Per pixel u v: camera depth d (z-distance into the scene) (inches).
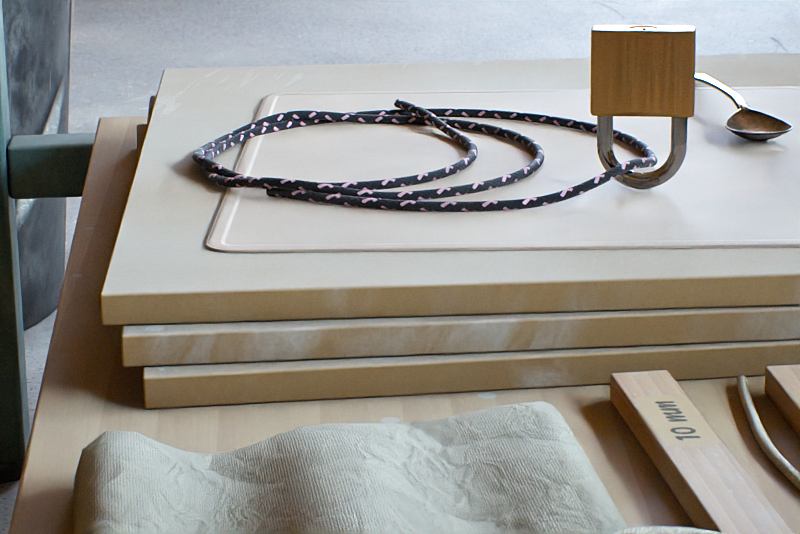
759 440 28.62
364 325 30.74
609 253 32.20
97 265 37.19
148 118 43.56
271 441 27.38
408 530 23.63
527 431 26.36
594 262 31.77
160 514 25.10
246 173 36.93
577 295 31.03
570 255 32.13
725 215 33.91
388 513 23.91
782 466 27.72
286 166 37.35
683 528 23.48
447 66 45.52
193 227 33.93
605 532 23.36
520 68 45.20
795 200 34.69
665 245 32.37
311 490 24.84
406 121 40.14
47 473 28.22
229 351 30.66
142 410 30.39
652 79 34.70
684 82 34.70
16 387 49.52
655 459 28.00
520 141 38.50
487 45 98.96
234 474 26.68
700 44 98.36
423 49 98.31
